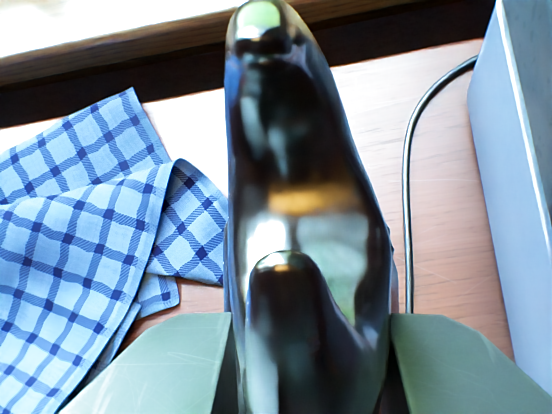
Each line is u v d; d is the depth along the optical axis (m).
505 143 0.220
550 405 0.074
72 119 0.317
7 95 0.446
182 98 0.322
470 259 0.268
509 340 0.256
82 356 0.279
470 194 0.276
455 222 0.274
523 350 0.230
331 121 0.072
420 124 0.289
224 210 0.294
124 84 0.446
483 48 0.236
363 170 0.077
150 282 0.295
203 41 0.312
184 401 0.078
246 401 0.055
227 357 0.092
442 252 0.271
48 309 0.300
